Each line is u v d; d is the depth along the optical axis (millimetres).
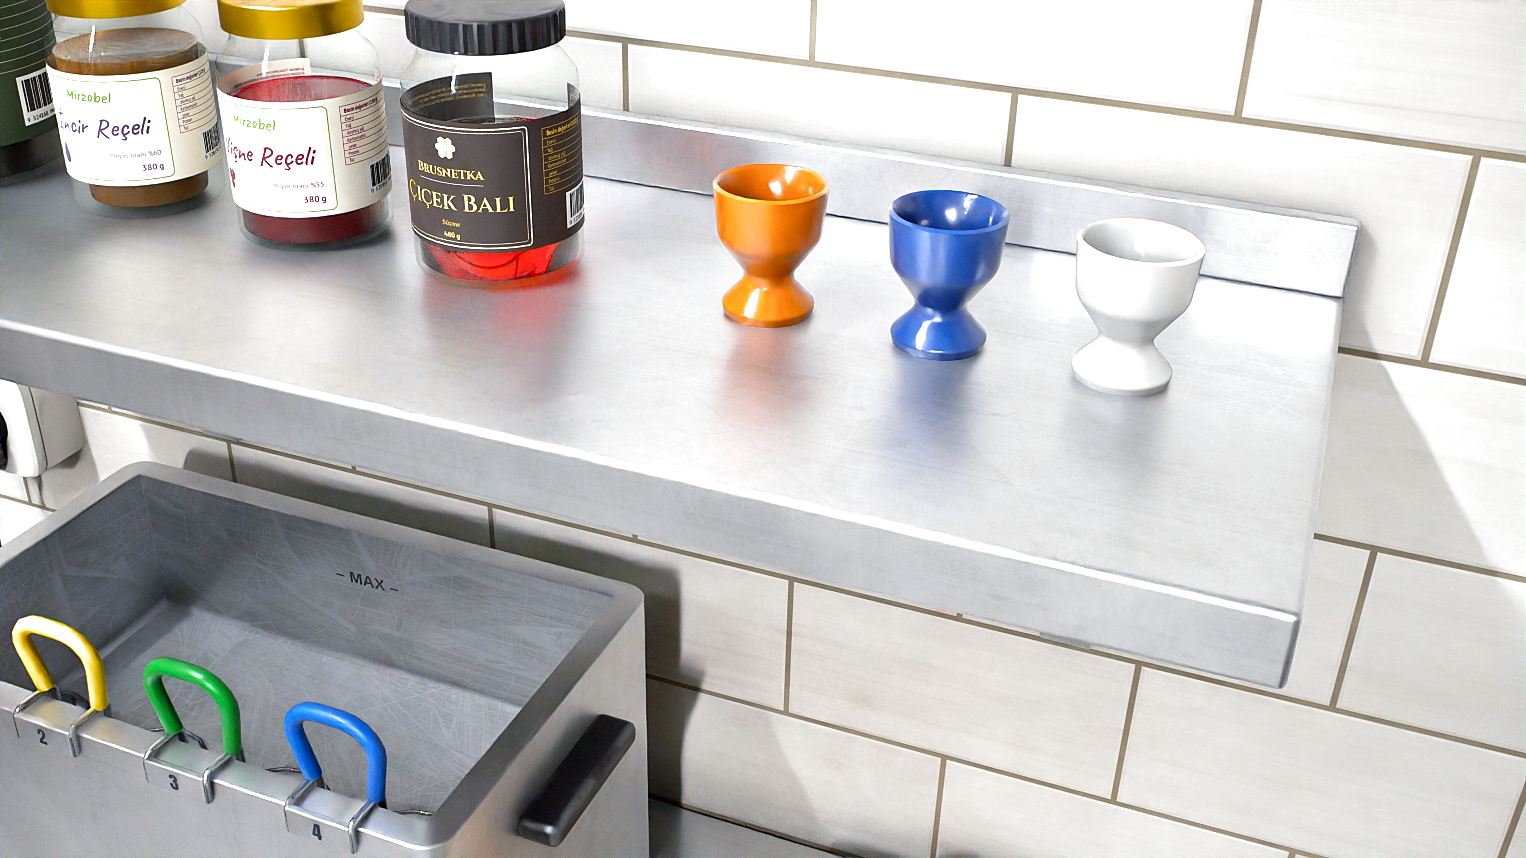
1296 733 787
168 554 948
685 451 531
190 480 917
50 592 872
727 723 937
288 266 668
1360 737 774
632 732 783
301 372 578
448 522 949
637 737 853
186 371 584
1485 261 645
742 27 725
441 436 549
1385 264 662
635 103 765
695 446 534
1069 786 859
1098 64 670
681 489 518
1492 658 726
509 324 620
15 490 1102
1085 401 571
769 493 508
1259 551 482
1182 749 818
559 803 730
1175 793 833
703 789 971
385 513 966
